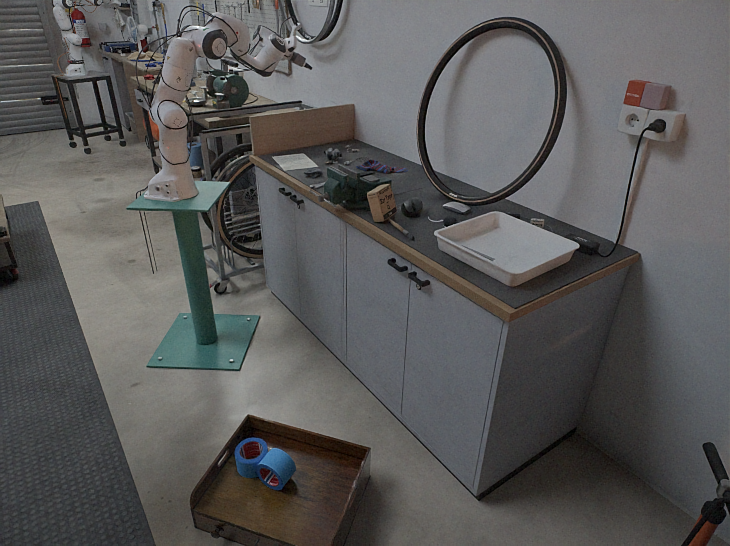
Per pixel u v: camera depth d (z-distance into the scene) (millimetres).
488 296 1417
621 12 1506
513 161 1989
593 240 1732
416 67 2298
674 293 1605
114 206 4132
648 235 1623
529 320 1443
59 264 3263
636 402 1827
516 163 1979
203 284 2378
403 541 1657
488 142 2068
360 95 2715
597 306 1668
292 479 1748
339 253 2096
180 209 2041
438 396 1775
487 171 2115
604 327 1775
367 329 2075
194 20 4408
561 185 1839
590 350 1789
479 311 1473
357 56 2643
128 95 6060
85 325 2688
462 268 1549
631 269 1703
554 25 1692
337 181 1882
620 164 1635
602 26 1563
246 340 2568
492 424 1587
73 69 5135
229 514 1630
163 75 1941
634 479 1876
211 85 3361
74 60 5130
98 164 5090
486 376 1528
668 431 1753
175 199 2106
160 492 1808
